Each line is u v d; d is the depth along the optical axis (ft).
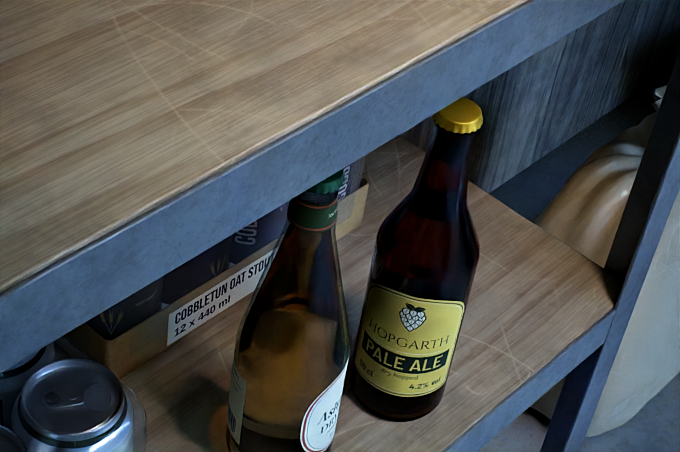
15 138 1.806
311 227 2.590
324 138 1.964
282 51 2.029
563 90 6.543
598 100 6.951
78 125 1.843
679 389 5.767
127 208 1.734
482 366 3.344
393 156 3.902
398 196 3.775
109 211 1.726
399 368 3.047
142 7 2.067
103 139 1.828
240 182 1.858
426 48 2.083
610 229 4.825
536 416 5.554
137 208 1.736
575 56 6.434
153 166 1.800
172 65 1.969
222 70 1.975
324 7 2.130
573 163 6.817
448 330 2.995
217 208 1.850
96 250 1.693
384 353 3.037
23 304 1.640
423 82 2.098
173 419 3.101
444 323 2.968
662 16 6.992
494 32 2.187
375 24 2.114
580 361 3.567
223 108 1.910
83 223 1.703
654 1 6.803
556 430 4.081
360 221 3.641
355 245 3.606
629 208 3.516
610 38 6.634
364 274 3.529
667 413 5.658
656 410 5.662
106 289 1.755
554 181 6.692
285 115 1.916
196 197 1.797
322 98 1.957
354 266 3.547
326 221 2.591
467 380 3.303
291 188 1.970
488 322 3.458
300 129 1.908
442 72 2.127
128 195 1.752
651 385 5.190
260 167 1.876
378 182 3.809
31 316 1.665
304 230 2.596
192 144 1.844
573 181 4.956
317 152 1.970
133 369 3.176
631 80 7.148
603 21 6.460
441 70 2.121
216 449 3.054
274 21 2.084
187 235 1.830
